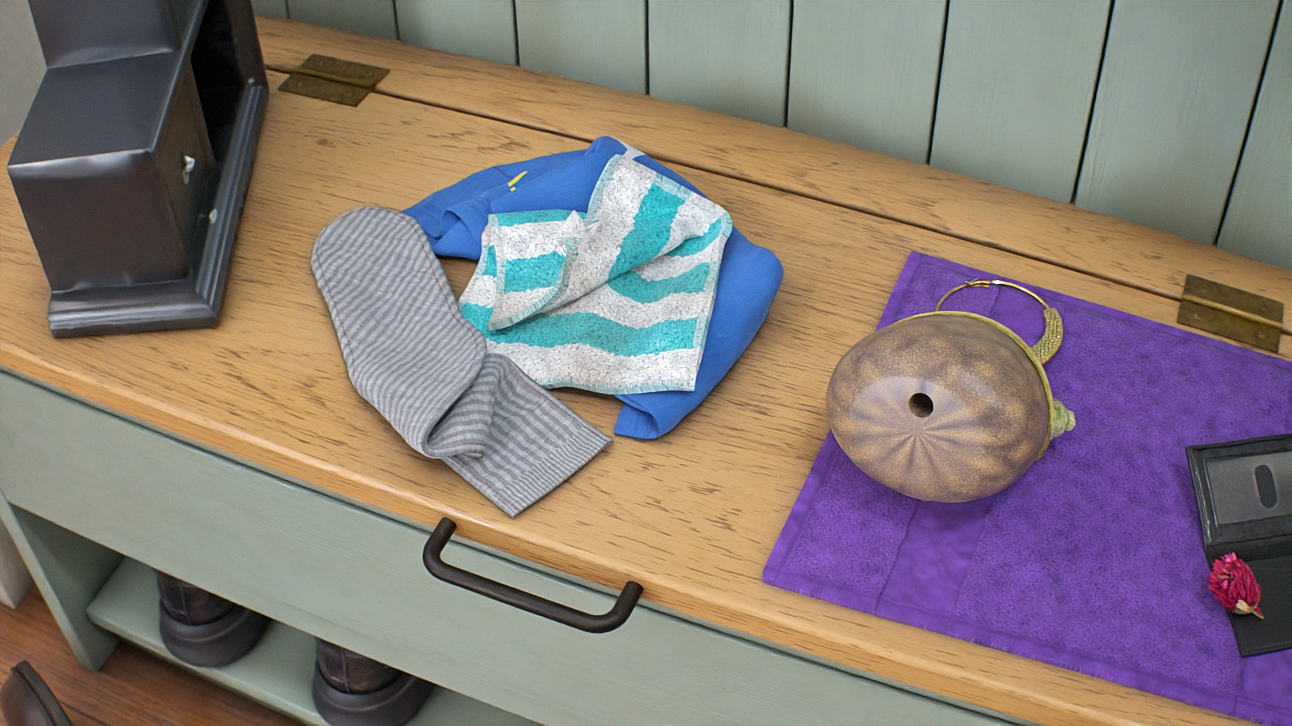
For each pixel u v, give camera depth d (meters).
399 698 1.089
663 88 0.967
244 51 0.945
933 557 0.712
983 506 0.733
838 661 0.699
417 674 0.936
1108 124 0.847
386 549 0.832
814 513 0.732
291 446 0.771
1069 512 0.729
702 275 0.818
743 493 0.747
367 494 0.762
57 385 0.827
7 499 1.034
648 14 0.937
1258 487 0.719
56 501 0.986
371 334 0.820
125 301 0.821
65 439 0.912
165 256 0.816
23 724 1.065
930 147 0.924
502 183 0.912
